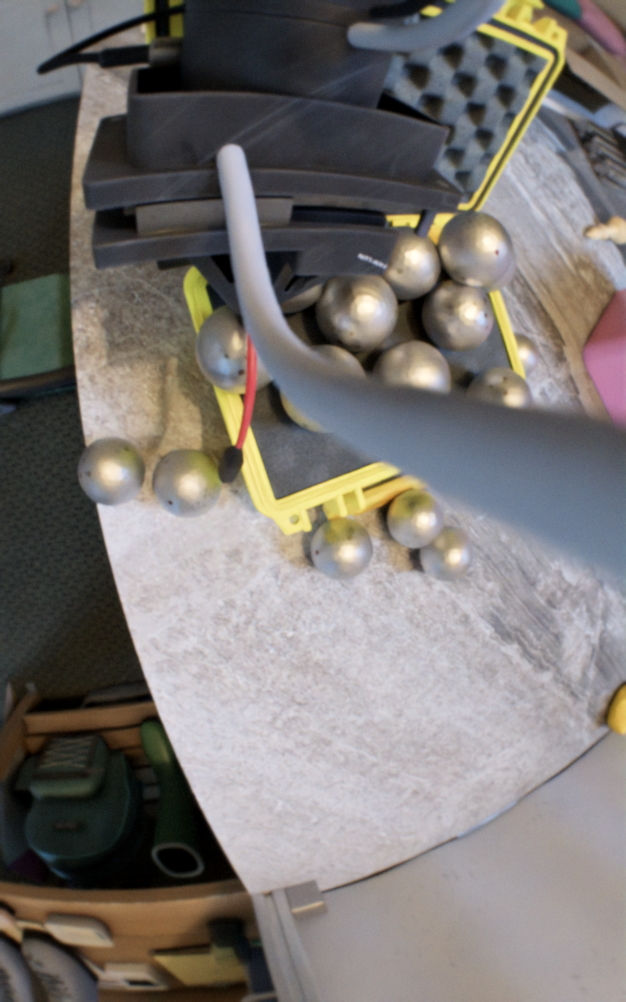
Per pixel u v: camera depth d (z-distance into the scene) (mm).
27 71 542
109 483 204
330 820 311
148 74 73
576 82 539
